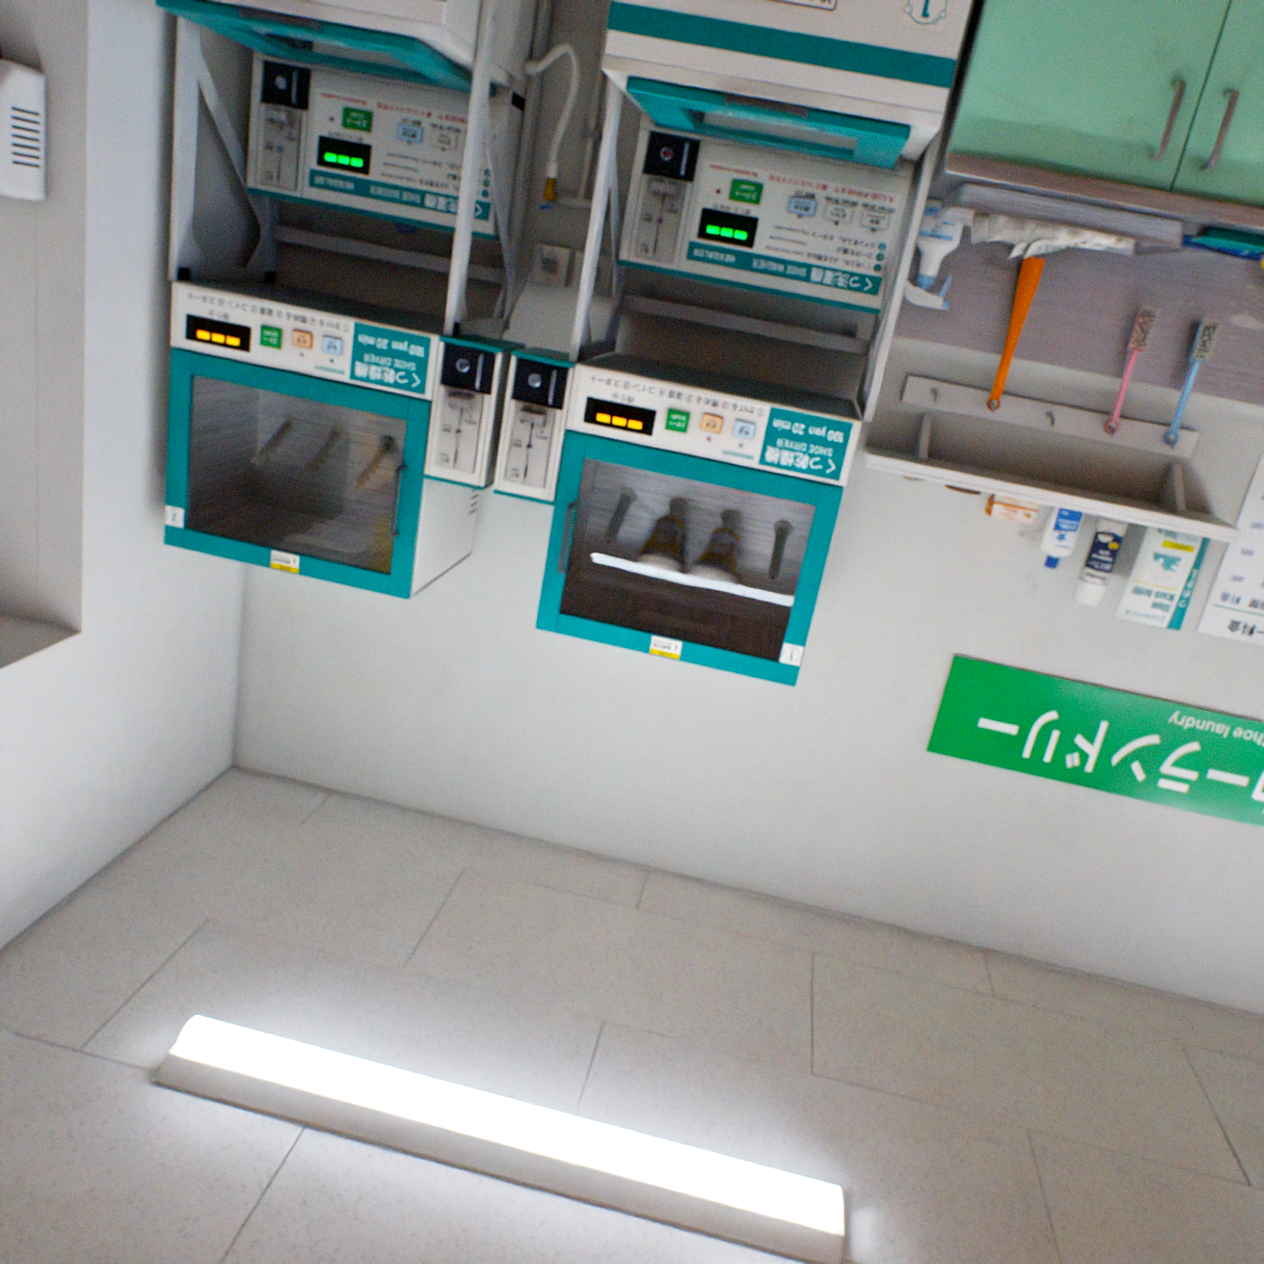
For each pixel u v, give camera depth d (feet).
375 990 7.539
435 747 9.680
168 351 7.603
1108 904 9.130
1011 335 7.756
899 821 9.199
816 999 8.350
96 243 6.611
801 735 9.105
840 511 8.498
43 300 6.673
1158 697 8.545
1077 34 5.791
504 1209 6.026
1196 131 5.838
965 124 5.999
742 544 8.314
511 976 7.949
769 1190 6.218
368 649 9.494
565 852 9.726
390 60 7.273
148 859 8.495
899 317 7.998
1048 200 6.193
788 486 6.921
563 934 8.554
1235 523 8.070
